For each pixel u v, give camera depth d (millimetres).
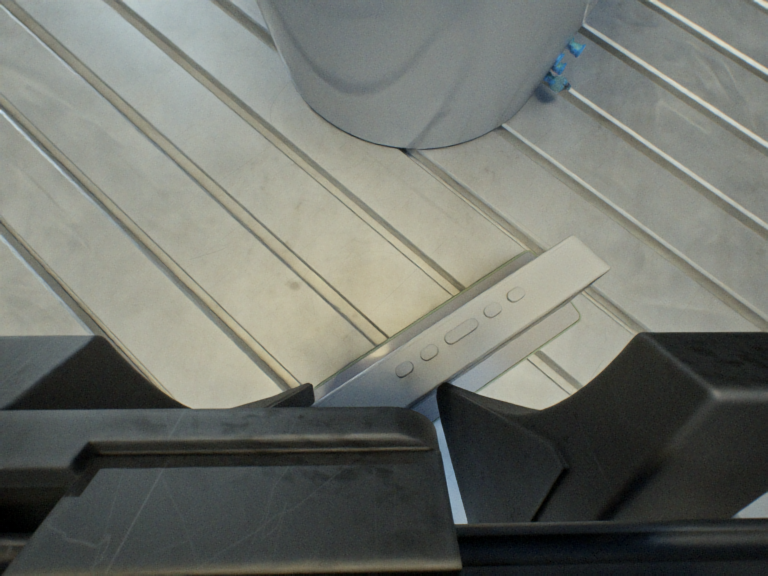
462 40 139
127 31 245
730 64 242
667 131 230
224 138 227
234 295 205
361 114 198
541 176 222
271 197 218
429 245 212
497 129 238
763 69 242
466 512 107
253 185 220
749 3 259
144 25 257
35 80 236
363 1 127
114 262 209
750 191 221
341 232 213
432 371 125
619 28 248
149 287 205
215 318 206
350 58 157
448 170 223
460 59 149
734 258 211
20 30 245
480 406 91
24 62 239
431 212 217
